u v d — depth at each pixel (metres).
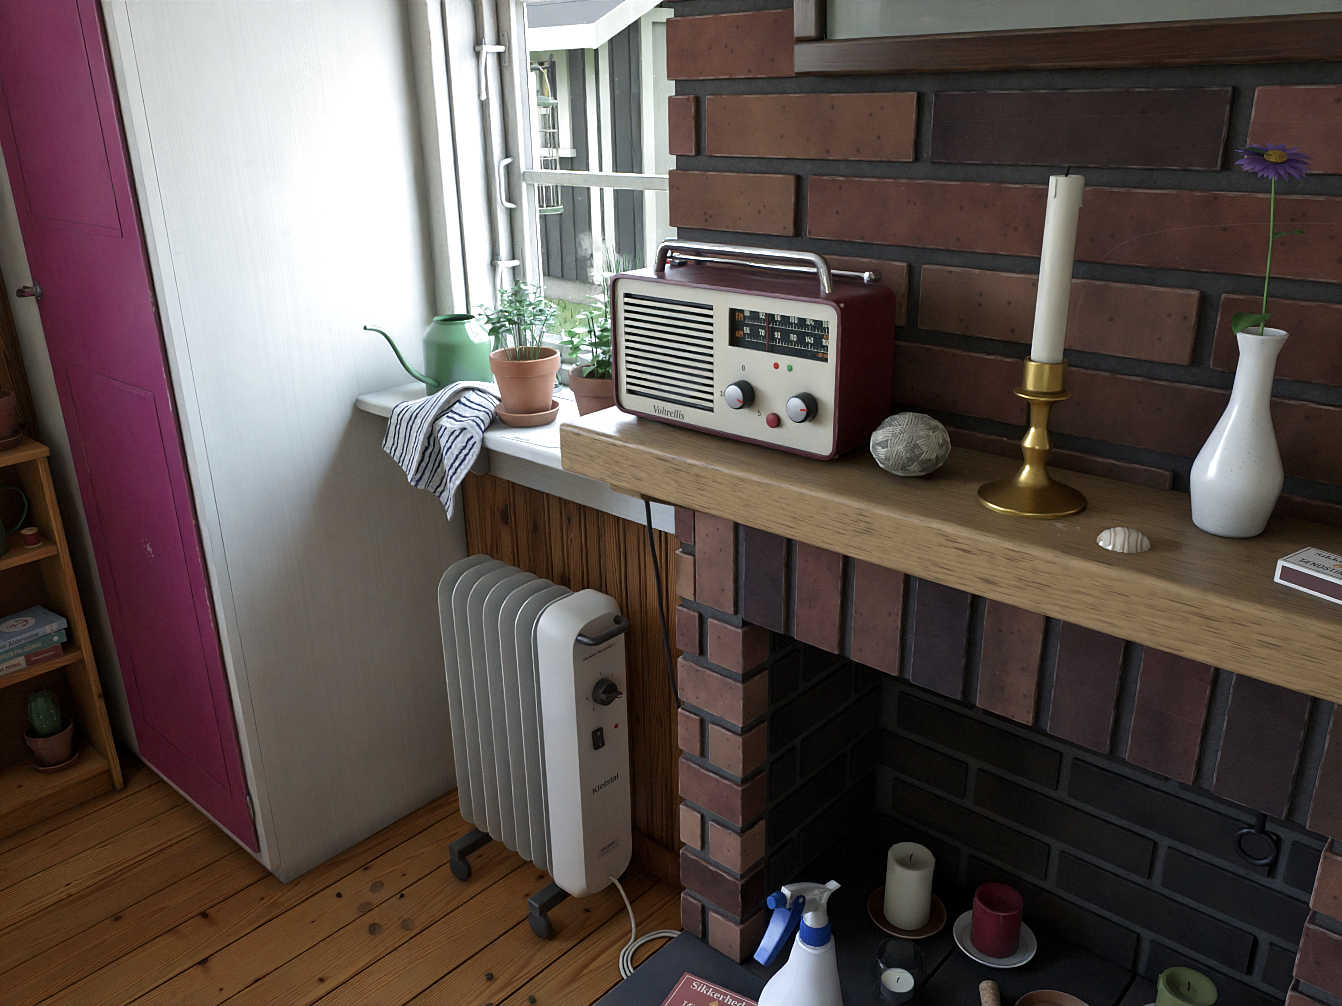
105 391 1.836
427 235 1.910
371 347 1.878
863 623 1.079
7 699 2.214
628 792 1.826
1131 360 0.836
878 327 0.900
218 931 1.893
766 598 1.158
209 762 2.005
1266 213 0.741
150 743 2.212
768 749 1.309
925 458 0.851
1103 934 1.355
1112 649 0.907
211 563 1.760
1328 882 0.841
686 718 1.303
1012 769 1.379
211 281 1.643
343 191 1.771
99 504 2.015
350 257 1.808
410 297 1.914
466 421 1.664
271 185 1.678
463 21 1.799
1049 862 1.388
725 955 1.383
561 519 1.922
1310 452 0.764
